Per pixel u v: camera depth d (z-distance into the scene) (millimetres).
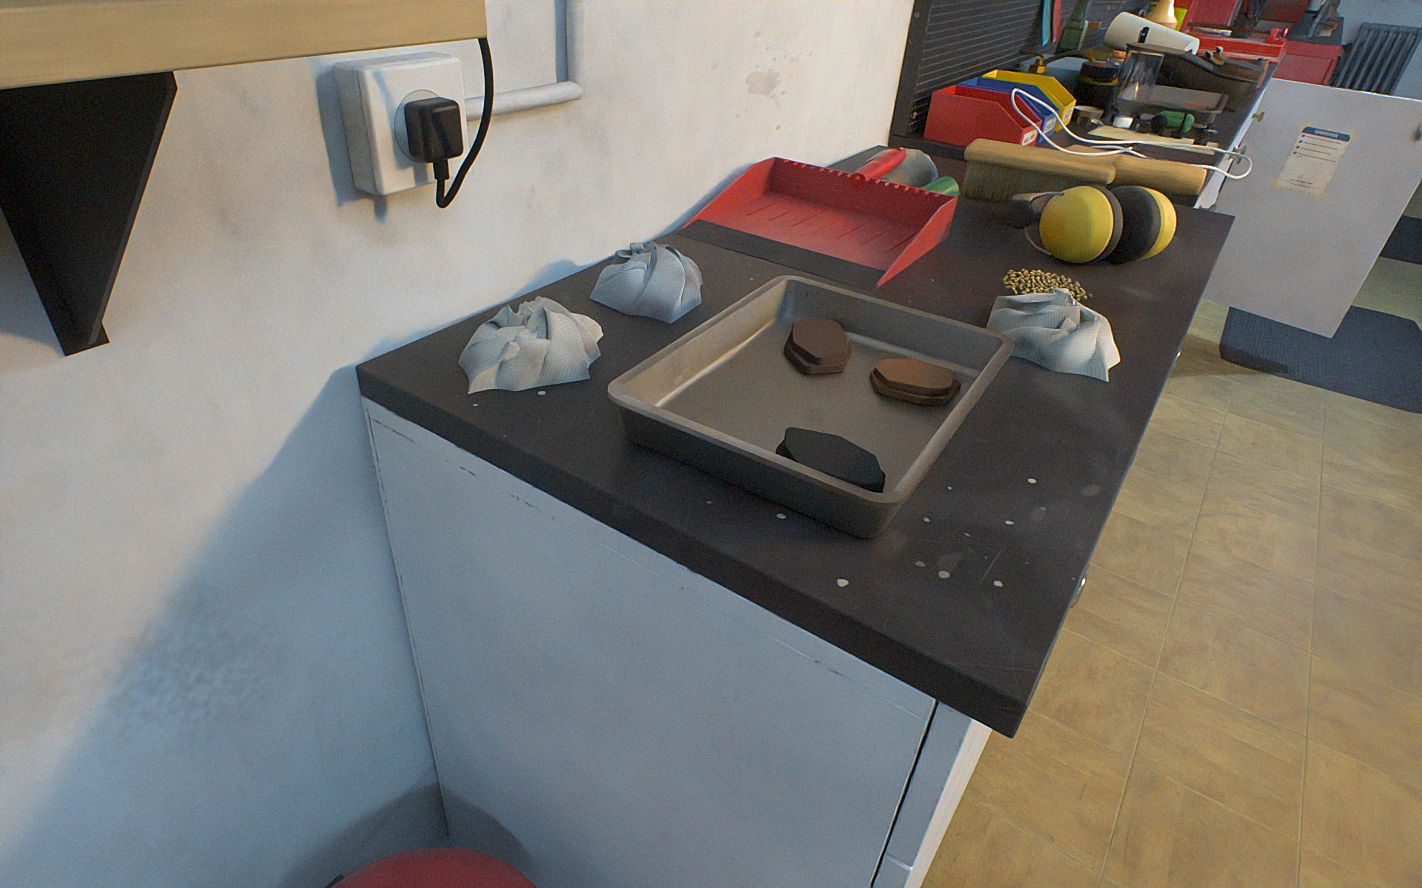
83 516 513
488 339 613
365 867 730
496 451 557
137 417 518
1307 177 2415
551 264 791
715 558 469
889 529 486
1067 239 851
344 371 636
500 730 762
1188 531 1859
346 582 720
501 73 656
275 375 588
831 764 488
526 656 664
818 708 473
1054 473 545
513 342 600
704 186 964
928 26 1271
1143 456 2117
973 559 467
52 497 494
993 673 396
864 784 478
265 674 682
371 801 867
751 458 479
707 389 609
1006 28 1597
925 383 605
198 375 541
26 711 528
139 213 476
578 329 634
